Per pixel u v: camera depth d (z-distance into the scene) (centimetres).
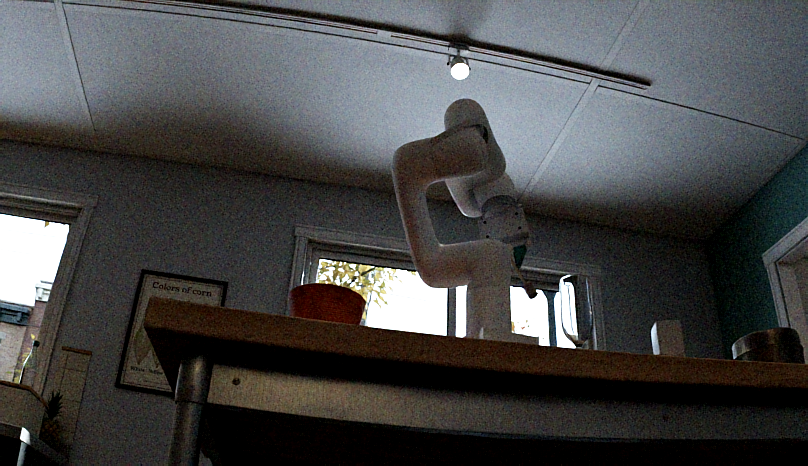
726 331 363.2
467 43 270.3
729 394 93.7
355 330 82.9
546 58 275.8
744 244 358.2
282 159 346.0
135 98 304.9
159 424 277.9
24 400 225.0
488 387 88.7
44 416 264.9
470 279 116.6
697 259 392.9
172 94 302.6
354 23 262.7
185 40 272.0
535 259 365.1
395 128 321.2
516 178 352.9
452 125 113.4
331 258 345.9
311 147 336.4
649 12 248.7
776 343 105.0
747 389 91.7
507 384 88.8
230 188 349.0
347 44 273.9
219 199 344.1
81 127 324.5
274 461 148.1
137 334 296.7
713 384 89.6
